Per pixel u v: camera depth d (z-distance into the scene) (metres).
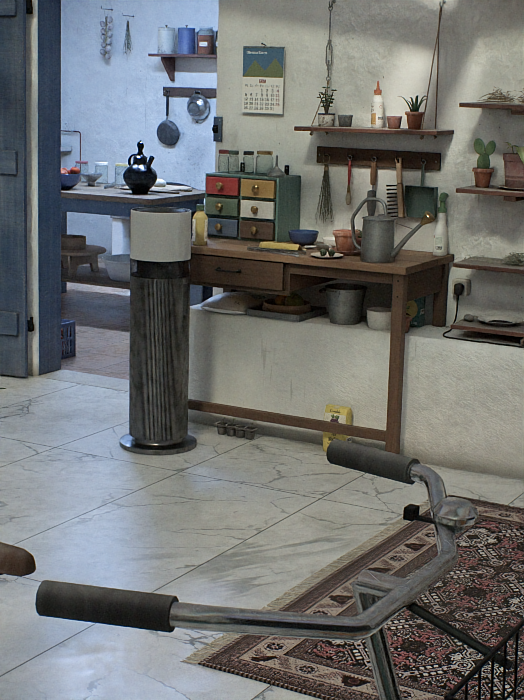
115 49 10.683
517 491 5.123
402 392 5.350
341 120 5.625
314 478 5.222
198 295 8.276
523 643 3.725
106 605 1.172
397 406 5.325
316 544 4.492
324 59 5.762
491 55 5.405
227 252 5.555
